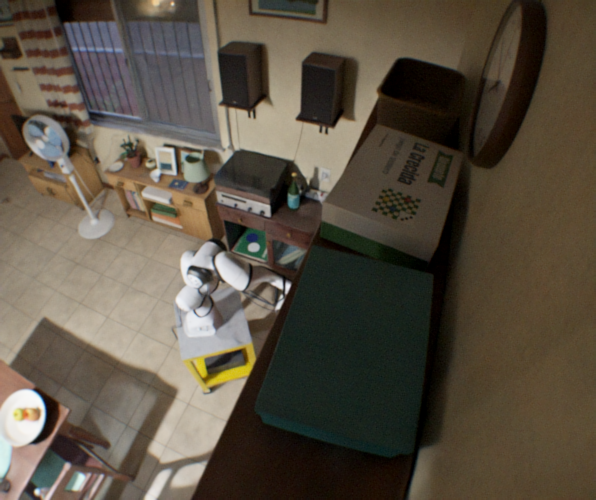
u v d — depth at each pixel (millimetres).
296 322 535
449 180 755
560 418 206
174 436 2182
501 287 407
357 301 561
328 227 742
